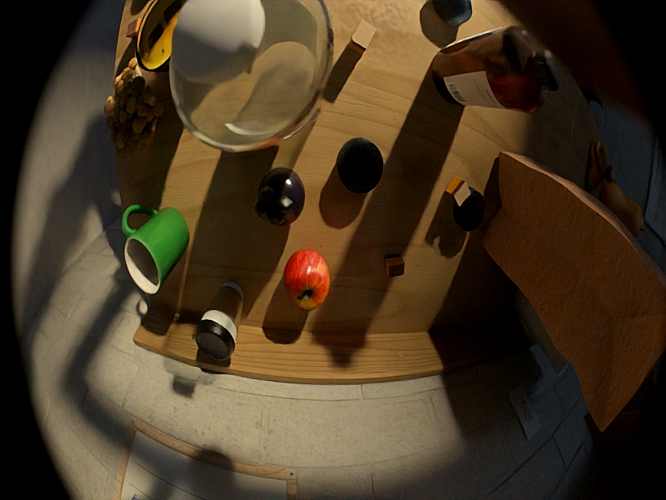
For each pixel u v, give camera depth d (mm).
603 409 63
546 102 209
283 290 346
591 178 261
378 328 413
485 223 326
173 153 215
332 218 297
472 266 369
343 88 217
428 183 285
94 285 308
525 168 210
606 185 271
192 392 259
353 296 367
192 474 159
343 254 326
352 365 354
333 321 390
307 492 199
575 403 264
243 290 337
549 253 193
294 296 275
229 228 283
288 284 269
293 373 322
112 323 269
